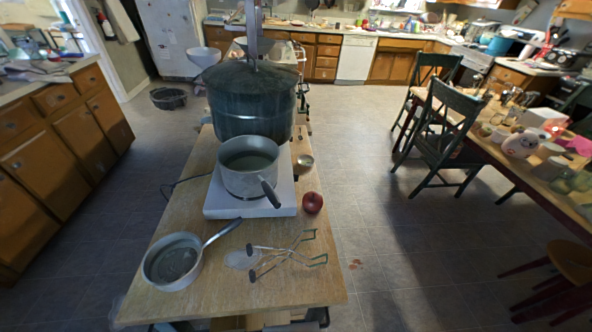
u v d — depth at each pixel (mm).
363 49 3679
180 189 777
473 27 3296
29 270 1305
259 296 535
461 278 1457
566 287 1101
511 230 1794
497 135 1362
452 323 1254
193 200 744
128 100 2998
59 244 1434
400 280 1417
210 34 3318
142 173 1977
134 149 2227
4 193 1106
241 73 736
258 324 781
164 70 3422
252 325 777
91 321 1141
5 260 1110
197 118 2789
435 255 1571
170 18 2997
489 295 1388
